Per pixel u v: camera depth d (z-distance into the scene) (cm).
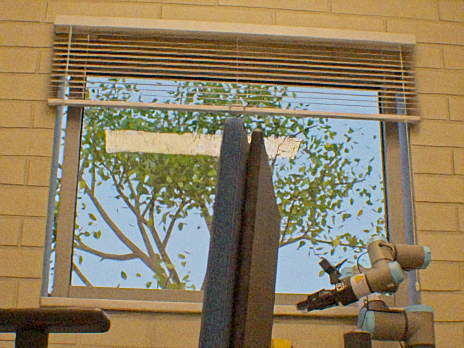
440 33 324.9
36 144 294.5
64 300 274.2
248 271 123.5
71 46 309.2
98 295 279.9
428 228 295.7
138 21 308.1
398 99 325.4
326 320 281.2
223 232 124.3
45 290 288.2
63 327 113.5
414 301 293.6
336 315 280.5
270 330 156.0
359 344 239.7
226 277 122.3
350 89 307.7
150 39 312.9
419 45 322.5
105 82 300.3
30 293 275.6
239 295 122.2
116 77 301.5
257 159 129.5
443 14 328.4
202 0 320.9
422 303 285.7
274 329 278.4
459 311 285.7
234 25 310.8
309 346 277.3
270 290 152.6
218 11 319.7
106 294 280.3
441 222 296.9
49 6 314.5
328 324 280.6
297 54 310.9
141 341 273.4
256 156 129.7
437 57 321.0
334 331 279.8
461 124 311.5
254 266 127.9
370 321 247.7
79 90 305.9
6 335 270.0
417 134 308.4
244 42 315.9
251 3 322.3
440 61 320.8
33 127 296.6
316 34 312.5
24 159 292.4
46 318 112.7
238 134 129.8
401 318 250.1
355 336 240.7
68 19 306.0
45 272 286.8
